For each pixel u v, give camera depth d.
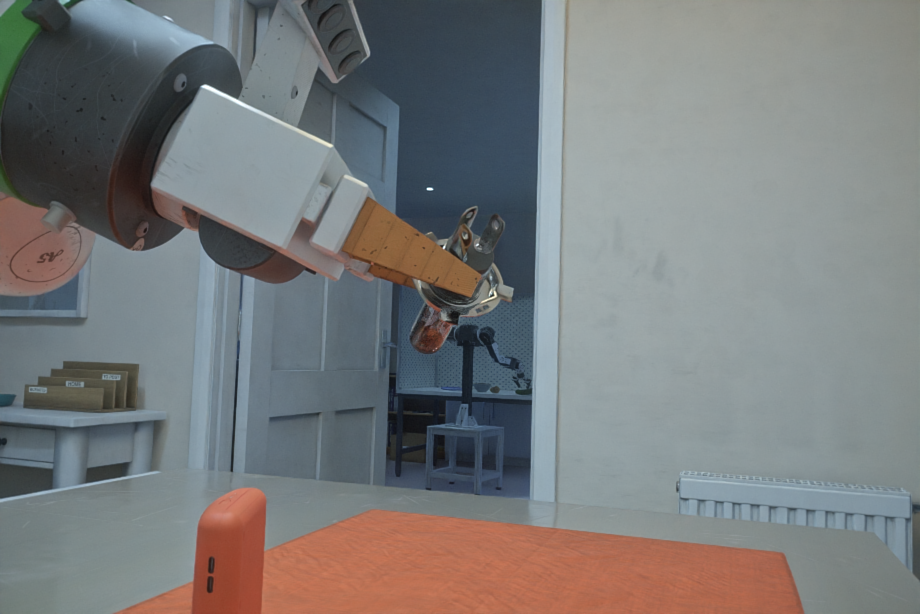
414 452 7.067
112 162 0.292
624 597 0.731
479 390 6.180
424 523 1.033
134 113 0.290
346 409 2.686
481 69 3.895
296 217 0.279
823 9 1.595
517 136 5.029
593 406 1.699
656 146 1.696
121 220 0.314
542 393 1.729
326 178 0.287
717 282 1.626
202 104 0.282
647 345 1.668
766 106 1.620
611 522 1.083
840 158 1.560
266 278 0.338
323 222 0.283
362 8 3.256
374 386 2.888
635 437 1.660
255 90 0.328
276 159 0.280
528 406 6.987
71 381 2.060
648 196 1.694
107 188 0.297
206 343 2.078
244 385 2.161
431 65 3.863
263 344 2.220
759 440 1.571
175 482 1.299
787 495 1.453
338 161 0.292
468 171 5.998
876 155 1.537
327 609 0.669
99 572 0.761
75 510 1.049
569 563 0.849
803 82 1.598
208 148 0.281
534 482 1.722
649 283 1.677
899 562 0.905
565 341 1.734
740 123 1.636
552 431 1.713
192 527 0.970
